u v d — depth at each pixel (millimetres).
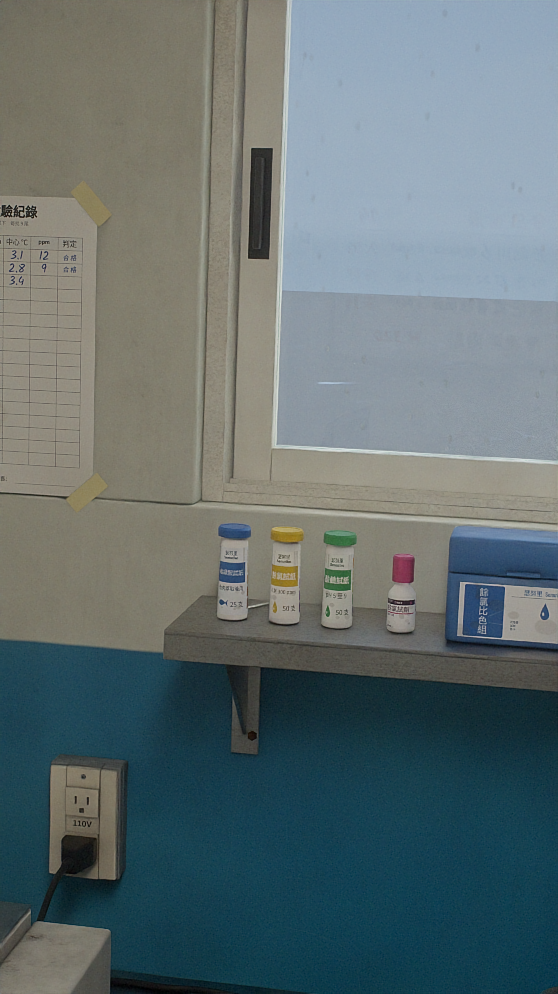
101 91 1525
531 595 1404
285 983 1633
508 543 1402
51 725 1636
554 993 1479
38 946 1398
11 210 1558
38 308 1568
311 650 1414
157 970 1656
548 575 1399
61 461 1588
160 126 1520
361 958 1613
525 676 1382
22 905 1446
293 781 1597
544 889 1567
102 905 1656
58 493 1594
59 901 1665
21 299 1570
